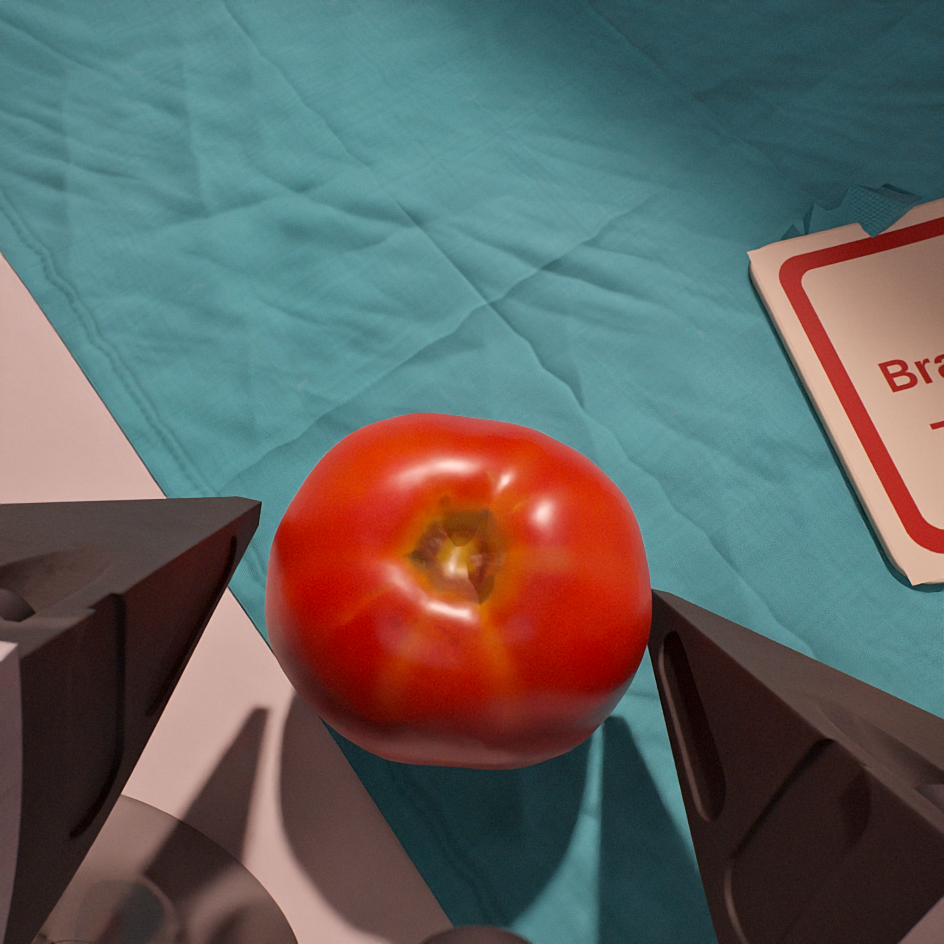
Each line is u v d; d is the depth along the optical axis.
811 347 0.159
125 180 0.182
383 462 0.095
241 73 0.193
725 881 0.076
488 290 0.167
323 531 0.092
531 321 0.164
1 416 0.160
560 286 0.168
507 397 0.158
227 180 0.181
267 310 0.168
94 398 0.161
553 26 0.198
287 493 0.151
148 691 0.075
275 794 0.131
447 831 0.128
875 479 0.147
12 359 0.165
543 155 0.182
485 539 0.093
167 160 0.184
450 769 0.132
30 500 0.153
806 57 0.192
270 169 0.182
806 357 0.158
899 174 0.177
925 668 0.137
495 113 0.188
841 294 0.163
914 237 0.168
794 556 0.144
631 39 0.196
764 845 0.071
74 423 0.159
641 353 0.162
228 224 0.176
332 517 0.092
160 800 0.131
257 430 0.156
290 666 0.095
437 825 0.128
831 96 0.187
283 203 0.178
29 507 0.075
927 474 0.148
